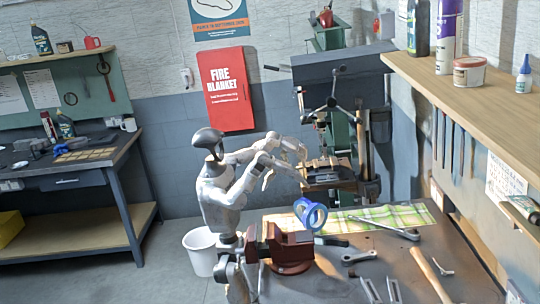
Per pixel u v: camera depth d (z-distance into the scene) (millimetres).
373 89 1867
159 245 3498
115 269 3283
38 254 3232
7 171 2947
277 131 3504
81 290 3108
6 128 3508
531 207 954
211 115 3328
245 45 3237
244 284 1967
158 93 3399
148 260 3327
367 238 1655
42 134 3560
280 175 3664
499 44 1171
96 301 2970
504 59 1153
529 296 1106
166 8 3146
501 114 876
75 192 3770
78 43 3260
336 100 1889
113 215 3617
